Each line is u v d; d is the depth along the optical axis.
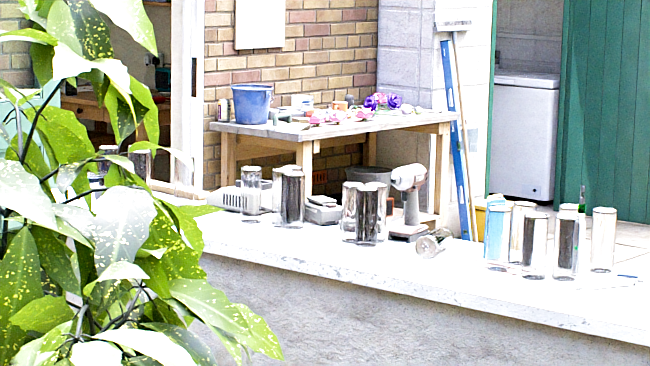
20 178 1.988
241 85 7.386
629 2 8.972
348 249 3.655
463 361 3.400
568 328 3.164
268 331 2.234
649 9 8.895
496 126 9.827
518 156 9.741
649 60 8.935
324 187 8.150
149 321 2.112
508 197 10.002
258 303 3.807
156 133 2.340
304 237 3.785
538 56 10.256
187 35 7.243
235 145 7.403
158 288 1.993
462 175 8.139
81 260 2.137
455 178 8.173
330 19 8.000
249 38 7.493
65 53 2.081
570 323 3.159
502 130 9.799
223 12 7.348
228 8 7.369
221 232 3.885
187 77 7.276
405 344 3.504
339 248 3.669
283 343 3.765
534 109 9.618
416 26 8.158
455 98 8.122
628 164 9.105
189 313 1.976
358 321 3.594
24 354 1.667
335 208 3.950
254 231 3.856
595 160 9.244
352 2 8.132
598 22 9.118
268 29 7.597
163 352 1.747
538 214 3.385
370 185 3.744
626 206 9.147
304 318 3.706
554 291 3.268
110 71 2.140
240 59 7.481
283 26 7.686
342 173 8.256
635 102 9.027
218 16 7.319
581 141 9.290
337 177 8.227
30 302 1.855
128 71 9.542
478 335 3.362
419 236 3.778
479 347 3.365
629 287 3.308
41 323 1.941
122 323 2.011
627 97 9.055
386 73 8.332
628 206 9.139
